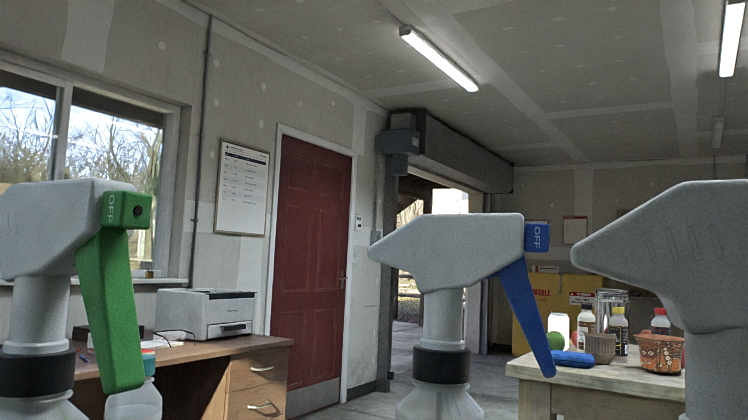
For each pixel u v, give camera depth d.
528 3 2.954
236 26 3.422
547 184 7.469
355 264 4.644
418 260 0.321
